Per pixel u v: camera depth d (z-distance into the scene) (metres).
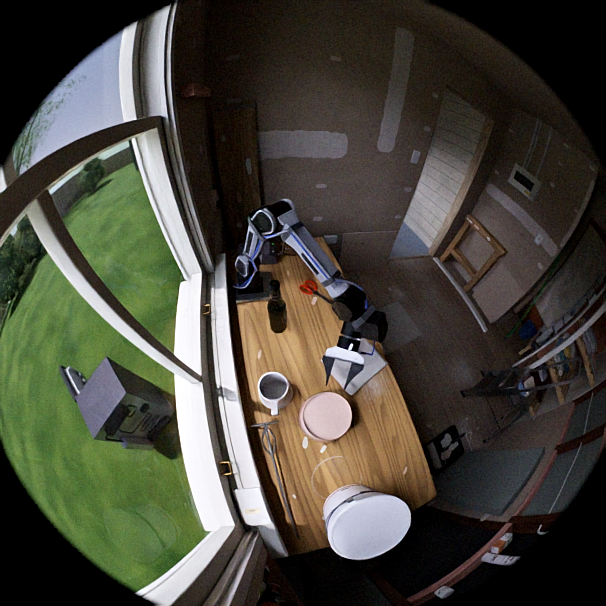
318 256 0.451
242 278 0.731
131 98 0.156
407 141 1.028
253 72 0.524
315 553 0.384
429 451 1.036
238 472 0.388
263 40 0.345
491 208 1.461
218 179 1.025
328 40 0.380
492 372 1.277
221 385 0.526
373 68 0.550
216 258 0.812
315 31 0.317
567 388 0.536
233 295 0.788
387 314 1.747
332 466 0.462
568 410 0.371
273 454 0.453
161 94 0.205
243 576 0.101
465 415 1.200
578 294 0.789
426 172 2.021
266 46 0.386
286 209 0.436
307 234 0.448
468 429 1.123
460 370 1.443
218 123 0.706
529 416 0.851
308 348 0.678
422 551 0.352
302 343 0.688
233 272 0.860
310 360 0.654
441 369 1.453
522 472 0.344
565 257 0.907
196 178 0.566
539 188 0.730
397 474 0.436
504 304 1.560
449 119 1.245
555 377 0.641
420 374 1.431
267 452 0.479
